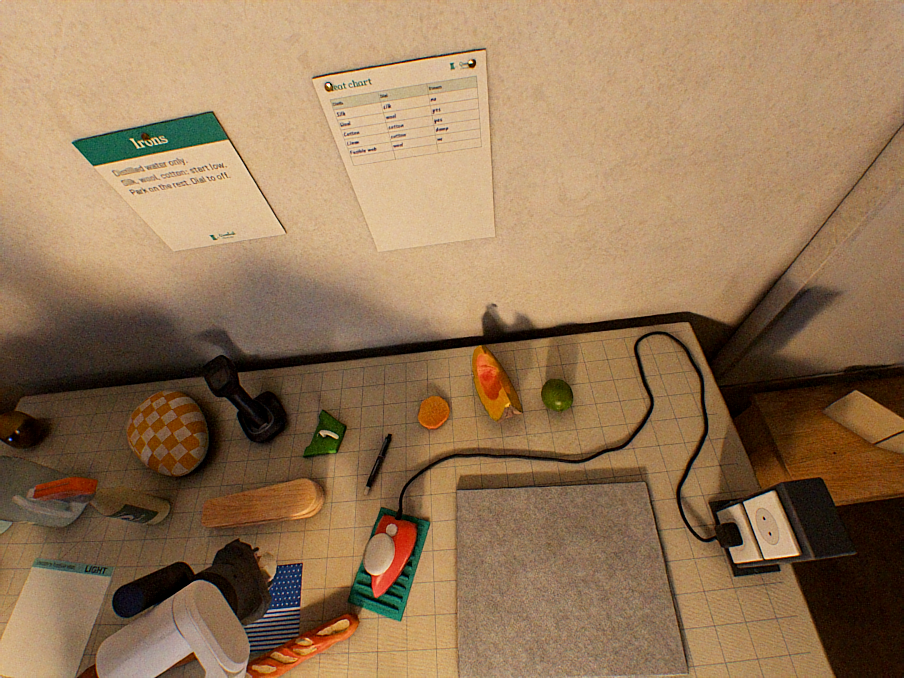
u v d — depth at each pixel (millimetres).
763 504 565
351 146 552
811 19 447
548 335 1009
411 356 965
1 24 396
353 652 666
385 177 597
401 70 474
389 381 936
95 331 874
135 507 748
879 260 754
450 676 634
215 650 406
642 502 728
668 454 779
